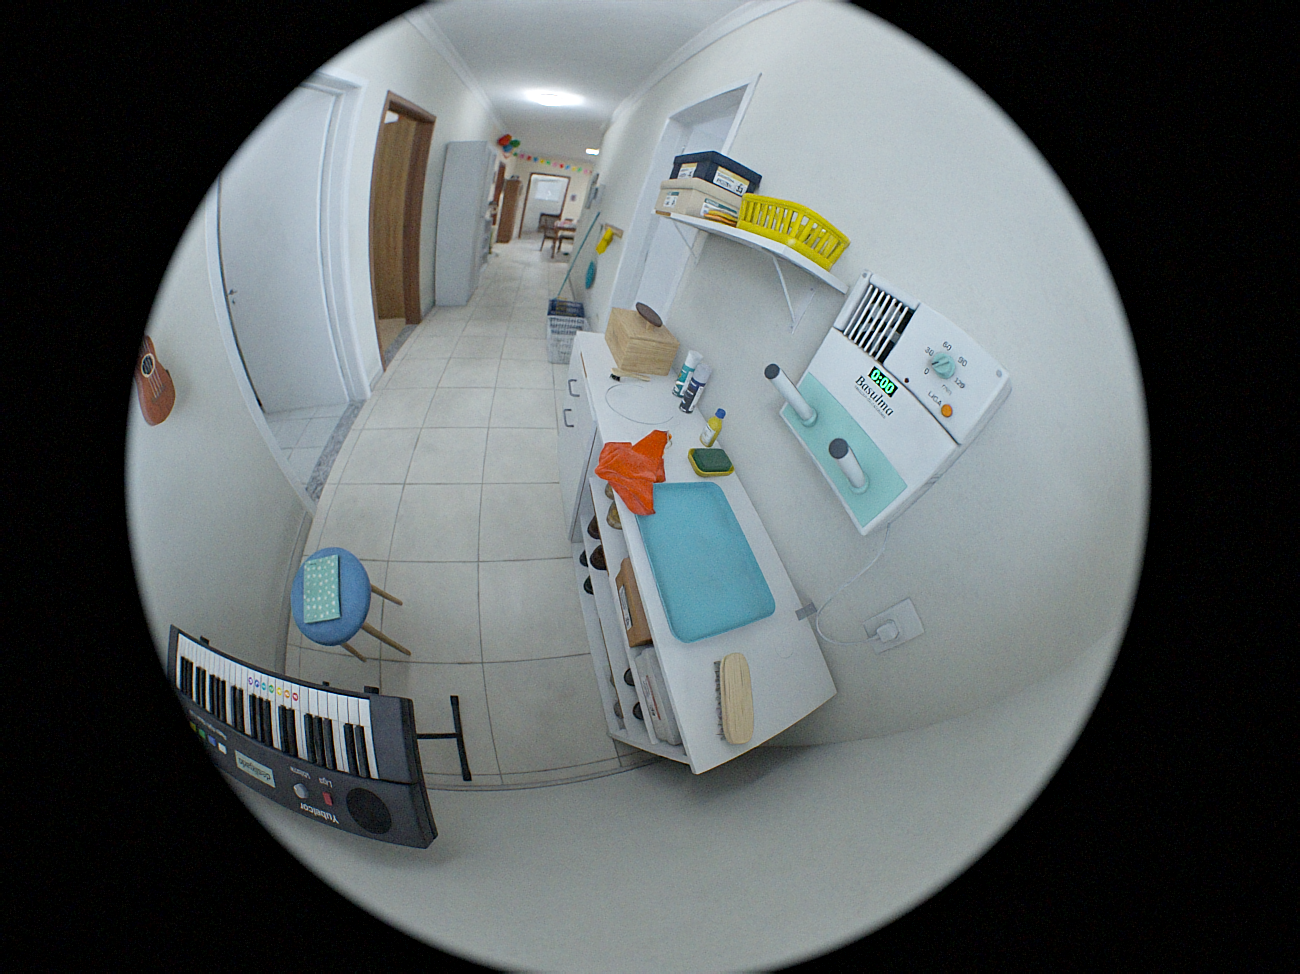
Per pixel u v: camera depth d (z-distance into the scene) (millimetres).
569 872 186
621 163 1935
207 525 277
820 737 476
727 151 697
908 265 329
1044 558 149
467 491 1439
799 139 433
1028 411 182
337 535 1009
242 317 625
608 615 951
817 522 596
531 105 1874
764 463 758
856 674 444
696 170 597
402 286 2211
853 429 417
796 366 639
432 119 949
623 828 340
